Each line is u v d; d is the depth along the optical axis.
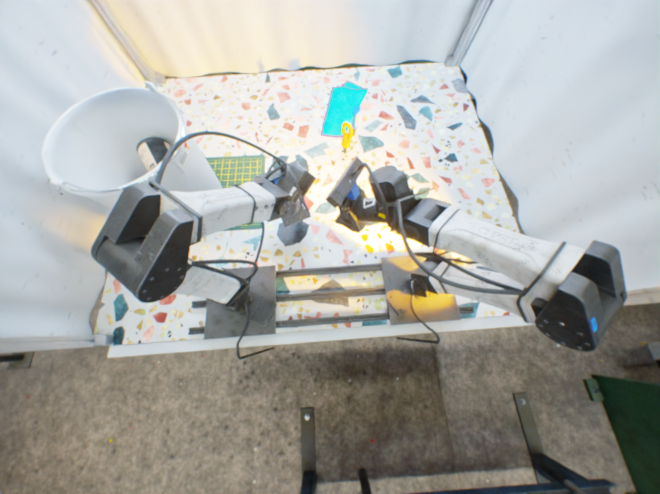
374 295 0.693
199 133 0.402
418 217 0.418
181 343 0.658
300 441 1.176
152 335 0.663
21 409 1.232
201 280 0.403
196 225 0.307
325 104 0.938
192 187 0.620
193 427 1.199
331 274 0.715
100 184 0.635
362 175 0.829
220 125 0.908
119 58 0.850
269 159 0.854
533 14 0.673
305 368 1.282
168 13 0.804
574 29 0.582
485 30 0.859
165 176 0.531
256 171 0.835
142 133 0.684
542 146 0.674
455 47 0.968
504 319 0.671
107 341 0.641
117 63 0.829
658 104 0.450
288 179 0.509
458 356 1.295
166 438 1.185
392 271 0.689
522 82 0.736
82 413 1.223
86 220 0.696
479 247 0.354
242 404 1.230
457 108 0.925
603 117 0.536
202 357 1.305
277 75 0.994
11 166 0.522
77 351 1.320
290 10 0.822
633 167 0.483
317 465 1.144
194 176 0.612
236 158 0.854
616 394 1.152
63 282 0.604
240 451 1.165
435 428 1.189
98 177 0.635
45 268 0.565
